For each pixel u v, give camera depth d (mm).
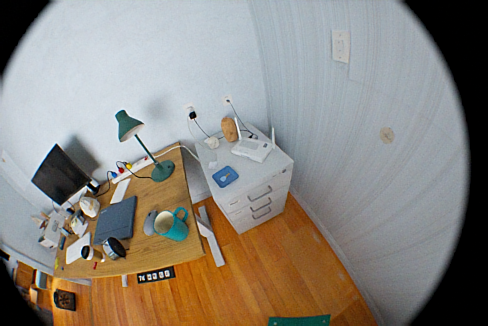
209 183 650
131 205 535
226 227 1125
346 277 549
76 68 324
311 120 598
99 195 697
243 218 824
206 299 723
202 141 917
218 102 818
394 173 250
